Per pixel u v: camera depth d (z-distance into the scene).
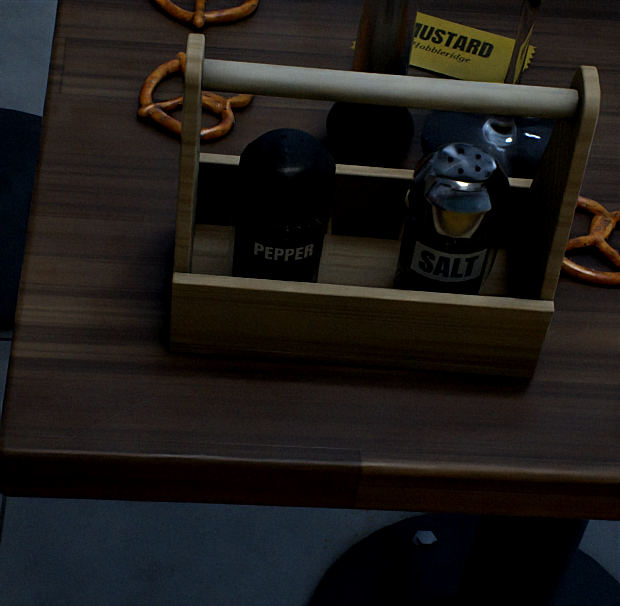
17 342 0.667
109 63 0.784
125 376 0.661
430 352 0.668
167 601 1.429
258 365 0.671
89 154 0.742
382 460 0.645
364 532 1.494
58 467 0.637
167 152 0.748
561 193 0.623
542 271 0.647
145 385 0.659
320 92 0.602
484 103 0.605
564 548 1.211
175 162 0.744
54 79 0.773
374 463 0.644
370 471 0.644
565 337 0.697
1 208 1.655
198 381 0.662
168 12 0.808
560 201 0.623
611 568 1.496
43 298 0.684
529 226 0.682
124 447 0.638
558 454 0.656
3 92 1.833
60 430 0.640
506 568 1.235
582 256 0.729
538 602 1.266
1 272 1.617
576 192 0.618
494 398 0.671
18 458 0.633
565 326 0.701
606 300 0.713
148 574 1.445
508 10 0.839
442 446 0.653
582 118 0.599
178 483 0.647
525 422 0.665
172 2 0.818
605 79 0.810
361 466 0.643
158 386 0.659
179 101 0.764
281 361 0.673
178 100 0.764
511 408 0.669
